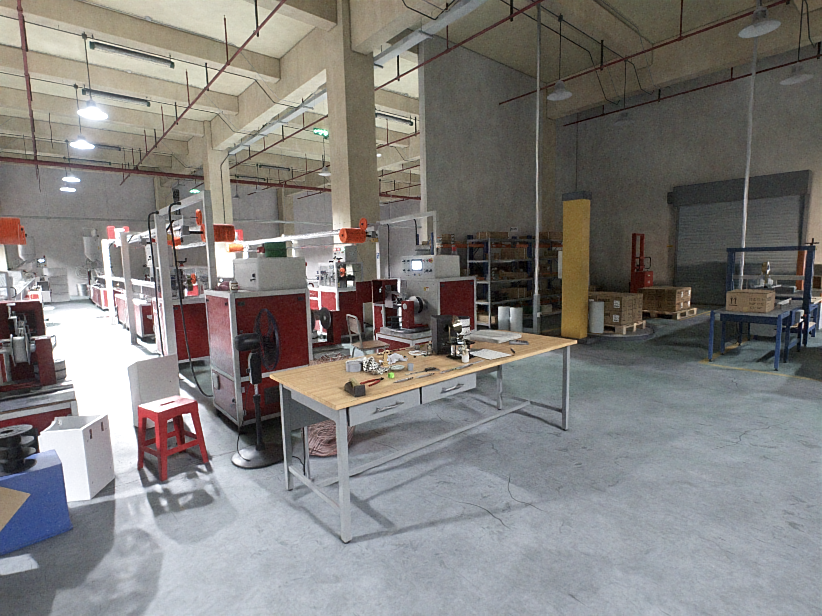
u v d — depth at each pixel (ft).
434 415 12.919
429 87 32.504
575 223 22.400
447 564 6.622
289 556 6.886
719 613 5.607
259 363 10.195
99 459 9.061
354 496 8.591
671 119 39.404
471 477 9.225
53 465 7.521
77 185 69.244
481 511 7.982
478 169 36.673
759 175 34.988
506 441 10.982
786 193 32.785
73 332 30.982
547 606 5.784
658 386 15.216
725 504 8.021
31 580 6.492
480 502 8.276
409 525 7.614
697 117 37.858
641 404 13.442
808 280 18.409
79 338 28.325
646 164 41.367
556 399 14.097
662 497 8.300
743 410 12.732
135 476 9.617
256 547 7.123
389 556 6.831
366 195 29.550
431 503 8.282
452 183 34.793
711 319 18.314
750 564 6.471
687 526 7.403
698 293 38.811
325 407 7.242
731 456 9.893
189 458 10.445
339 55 28.017
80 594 6.191
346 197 28.963
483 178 37.165
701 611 5.645
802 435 10.922
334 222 30.450
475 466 9.707
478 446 10.730
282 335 12.211
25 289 29.815
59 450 8.524
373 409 7.283
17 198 64.791
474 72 35.518
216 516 8.022
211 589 6.227
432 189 33.438
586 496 8.396
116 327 32.989
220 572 6.566
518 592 6.037
